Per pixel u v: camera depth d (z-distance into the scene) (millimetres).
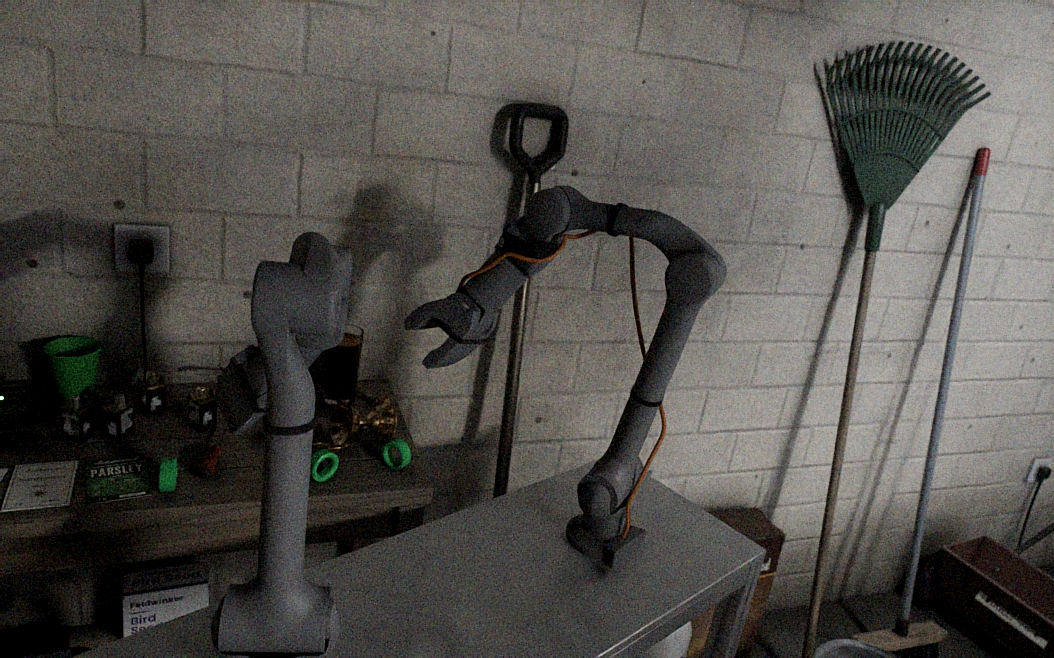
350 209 1419
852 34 1665
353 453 1284
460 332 1142
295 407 718
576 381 1738
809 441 2081
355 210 1423
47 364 1332
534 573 1088
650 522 1250
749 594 1243
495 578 1065
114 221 1288
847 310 1956
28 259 1263
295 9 1269
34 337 1309
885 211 1792
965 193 1954
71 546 1068
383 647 919
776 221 1775
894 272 1966
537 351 1673
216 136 1296
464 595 1024
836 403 2065
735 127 1646
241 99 1289
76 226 1271
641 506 1290
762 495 2092
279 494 739
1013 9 1796
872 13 1664
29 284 1277
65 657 1237
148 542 1106
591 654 959
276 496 740
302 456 739
